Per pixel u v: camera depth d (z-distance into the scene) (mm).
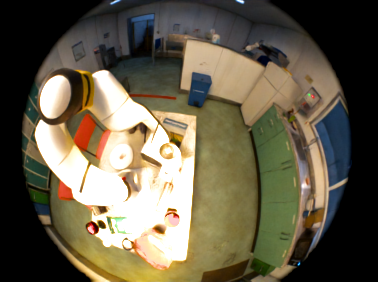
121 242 360
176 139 758
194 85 1525
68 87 57
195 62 1423
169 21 1734
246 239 960
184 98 2058
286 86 862
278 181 947
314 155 622
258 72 1303
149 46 4045
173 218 401
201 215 1143
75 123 1406
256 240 876
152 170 637
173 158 347
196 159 1495
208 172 1430
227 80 1671
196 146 1590
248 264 637
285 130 941
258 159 1477
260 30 1083
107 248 601
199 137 1670
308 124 752
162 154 340
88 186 166
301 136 919
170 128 793
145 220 483
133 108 237
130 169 592
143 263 633
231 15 1160
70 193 435
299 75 697
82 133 640
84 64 1284
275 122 1140
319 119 509
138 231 436
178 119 850
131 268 505
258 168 1504
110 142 669
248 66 1268
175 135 772
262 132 1444
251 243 908
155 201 552
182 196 591
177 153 364
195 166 1445
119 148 653
